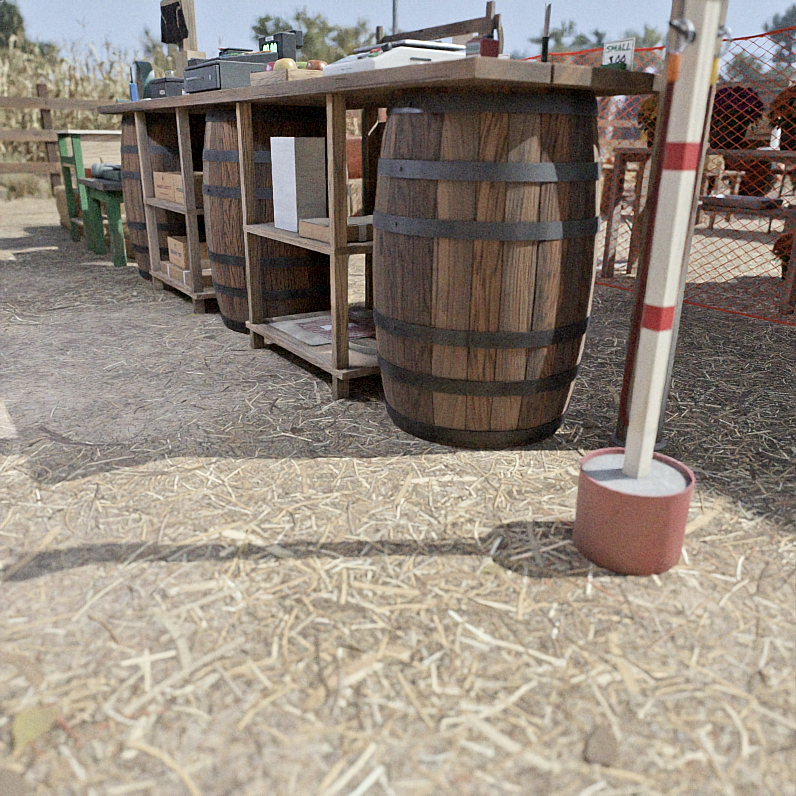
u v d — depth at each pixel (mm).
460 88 1574
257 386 2307
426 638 1150
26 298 3508
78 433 1925
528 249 1641
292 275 2780
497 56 1531
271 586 1279
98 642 1132
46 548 1387
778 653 1127
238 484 1653
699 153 1183
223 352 2668
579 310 1791
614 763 916
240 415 2064
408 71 1548
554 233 1647
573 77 1516
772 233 6459
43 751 930
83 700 1015
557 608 1229
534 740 957
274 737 957
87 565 1334
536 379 1780
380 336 1917
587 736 965
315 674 1070
